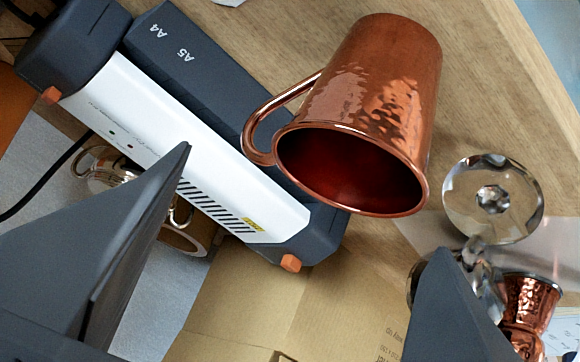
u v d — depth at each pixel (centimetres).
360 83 33.1
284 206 56.0
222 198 54.7
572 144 39.9
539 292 58.5
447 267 15.1
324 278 70.6
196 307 81.7
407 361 15.2
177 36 45.5
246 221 57.3
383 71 33.5
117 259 10.0
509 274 60.7
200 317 79.7
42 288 8.5
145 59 47.2
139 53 46.8
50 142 78.4
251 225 57.8
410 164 31.3
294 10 39.9
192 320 80.6
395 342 78.3
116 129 50.1
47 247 9.4
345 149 40.2
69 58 43.7
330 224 59.5
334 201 39.2
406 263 70.3
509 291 60.0
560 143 40.3
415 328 15.5
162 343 87.8
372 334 75.5
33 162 76.6
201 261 93.5
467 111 41.8
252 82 48.6
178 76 48.1
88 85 45.6
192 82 48.6
